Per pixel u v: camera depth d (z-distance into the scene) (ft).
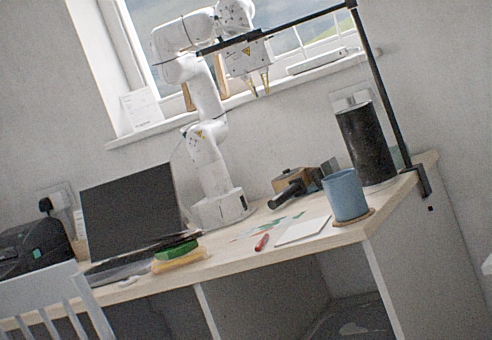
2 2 9.659
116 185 8.297
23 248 8.959
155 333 9.399
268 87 7.895
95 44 9.593
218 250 7.135
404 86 8.174
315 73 8.350
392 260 6.491
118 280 7.383
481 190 8.109
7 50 9.769
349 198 6.336
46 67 9.622
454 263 7.726
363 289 8.562
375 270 6.247
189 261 7.023
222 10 7.762
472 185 8.130
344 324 7.337
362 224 6.186
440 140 8.154
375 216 6.357
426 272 7.046
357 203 6.353
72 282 6.229
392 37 8.119
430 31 7.977
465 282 7.843
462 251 8.025
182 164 9.238
